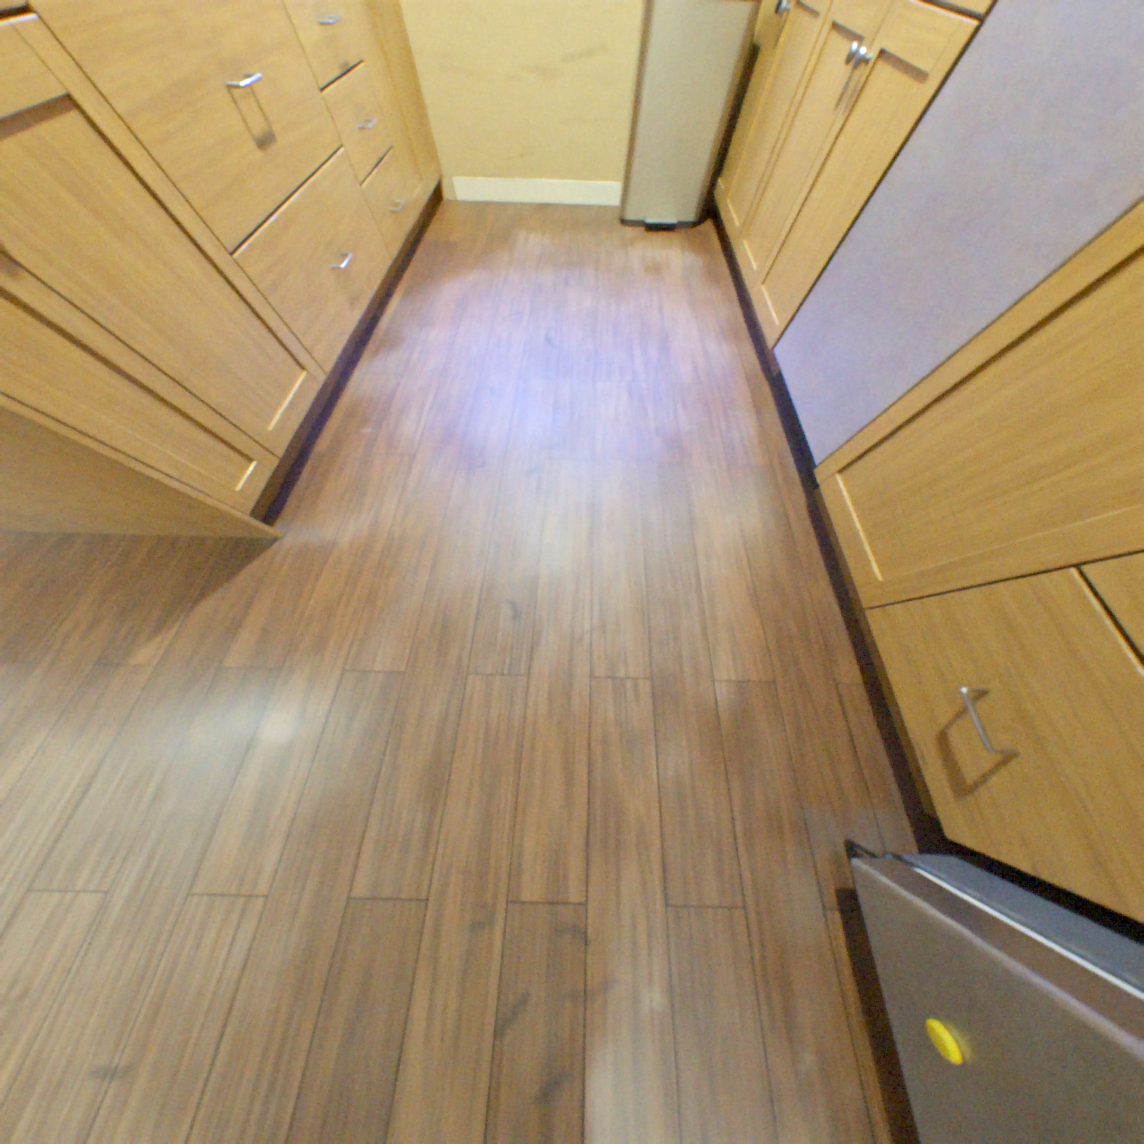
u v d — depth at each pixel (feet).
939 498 1.844
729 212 4.705
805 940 1.779
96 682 2.291
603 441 3.366
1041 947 1.137
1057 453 1.400
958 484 1.756
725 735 2.207
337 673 2.342
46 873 1.851
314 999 1.658
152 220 1.897
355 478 3.109
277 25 2.558
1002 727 1.515
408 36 4.348
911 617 1.940
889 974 1.453
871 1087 1.562
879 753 2.174
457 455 3.253
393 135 4.124
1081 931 1.212
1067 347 1.386
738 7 3.679
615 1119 1.510
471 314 4.326
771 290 3.596
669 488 3.114
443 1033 1.616
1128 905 1.160
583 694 2.305
